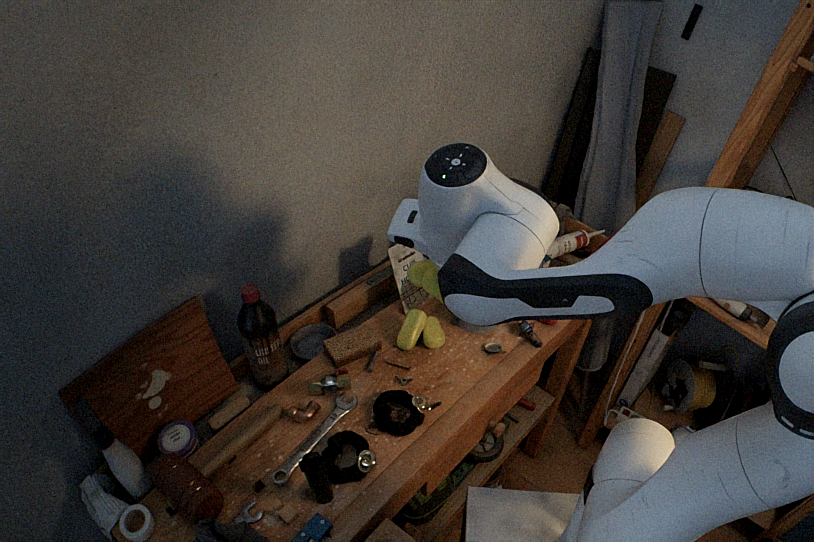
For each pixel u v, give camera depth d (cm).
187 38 39.9
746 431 48.4
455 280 50.1
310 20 55.5
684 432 187.7
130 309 55.6
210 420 73.9
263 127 61.6
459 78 96.5
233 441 69.5
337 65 66.5
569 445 204.6
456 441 95.1
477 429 104.1
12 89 22.2
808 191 151.7
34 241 34.7
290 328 91.7
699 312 201.8
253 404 78.3
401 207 60.6
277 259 82.9
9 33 18.0
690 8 128.4
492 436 138.8
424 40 79.4
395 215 60.2
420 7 72.1
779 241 39.2
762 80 94.7
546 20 106.6
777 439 45.7
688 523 52.7
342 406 84.6
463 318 54.3
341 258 100.9
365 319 105.4
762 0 118.1
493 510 91.4
